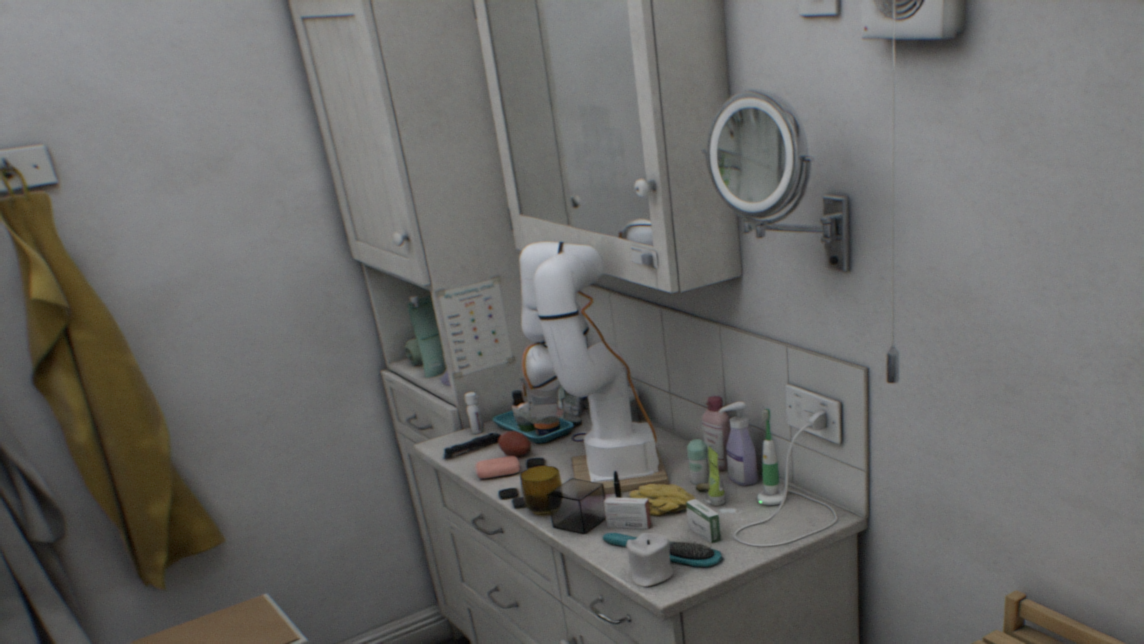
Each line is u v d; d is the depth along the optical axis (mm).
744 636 1974
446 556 3045
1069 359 1543
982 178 1548
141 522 2572
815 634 2092
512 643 2576
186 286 2550
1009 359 1630
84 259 2409
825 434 2020
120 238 2435
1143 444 1496
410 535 3141
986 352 1661
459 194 2394
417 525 3143
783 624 2025
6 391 2413
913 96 1593
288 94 2529
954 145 1566
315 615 3057
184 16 2352
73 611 2624
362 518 3033
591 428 2535
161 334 2557
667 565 1879
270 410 2772
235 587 2889
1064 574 1700
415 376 2761
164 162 2431
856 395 1926
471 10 2265
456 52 2279
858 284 1831
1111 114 1356
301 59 2518
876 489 1991
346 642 3140
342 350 2825
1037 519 1703
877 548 2053
